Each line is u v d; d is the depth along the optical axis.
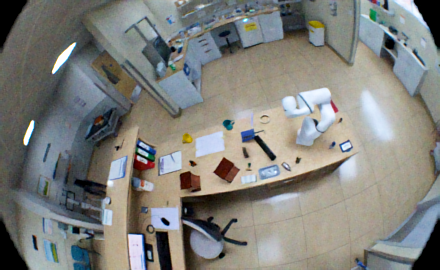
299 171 0.999
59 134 2.911
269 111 1.358
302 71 2.394
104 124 3.329
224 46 3.829
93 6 0.873
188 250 1.646
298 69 2.454
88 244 2.104
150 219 1.263
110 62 3.349
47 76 1.133
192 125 2.763
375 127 1.364
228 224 1.578
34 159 1.716
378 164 1.151
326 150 0.974
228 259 1.423
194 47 3.234
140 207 1.381
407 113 1.011
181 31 3.130
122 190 1.062
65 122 3.222
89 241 2.195
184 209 1.386
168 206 1.270
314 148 1.027
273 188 1.536
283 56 2.784
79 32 1.243
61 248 1.174
